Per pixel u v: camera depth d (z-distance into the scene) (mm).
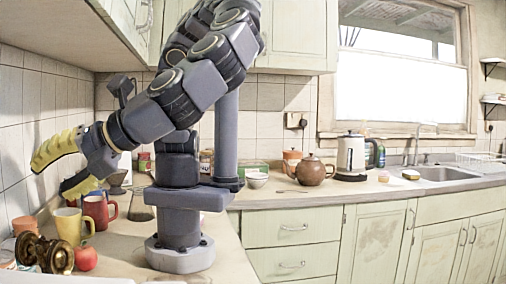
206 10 530
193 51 347
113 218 975
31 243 302
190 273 733
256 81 1909
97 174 328
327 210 1436
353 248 1499
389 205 1508
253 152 1954
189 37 606
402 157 2169
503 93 2169
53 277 174
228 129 763
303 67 1630
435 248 1621
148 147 1822
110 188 1320
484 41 2273
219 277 724
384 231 1522
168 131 349
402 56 2128
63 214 827
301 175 1560
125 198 1284
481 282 1781
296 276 1445
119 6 638
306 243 1435
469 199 1637
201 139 1881
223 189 749
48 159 341
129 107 341
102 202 924
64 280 173
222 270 759
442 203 1588
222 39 343
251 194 1424
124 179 1452
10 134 733
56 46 801
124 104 380
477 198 1653
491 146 2393
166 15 1461
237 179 790
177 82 325
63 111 1199
